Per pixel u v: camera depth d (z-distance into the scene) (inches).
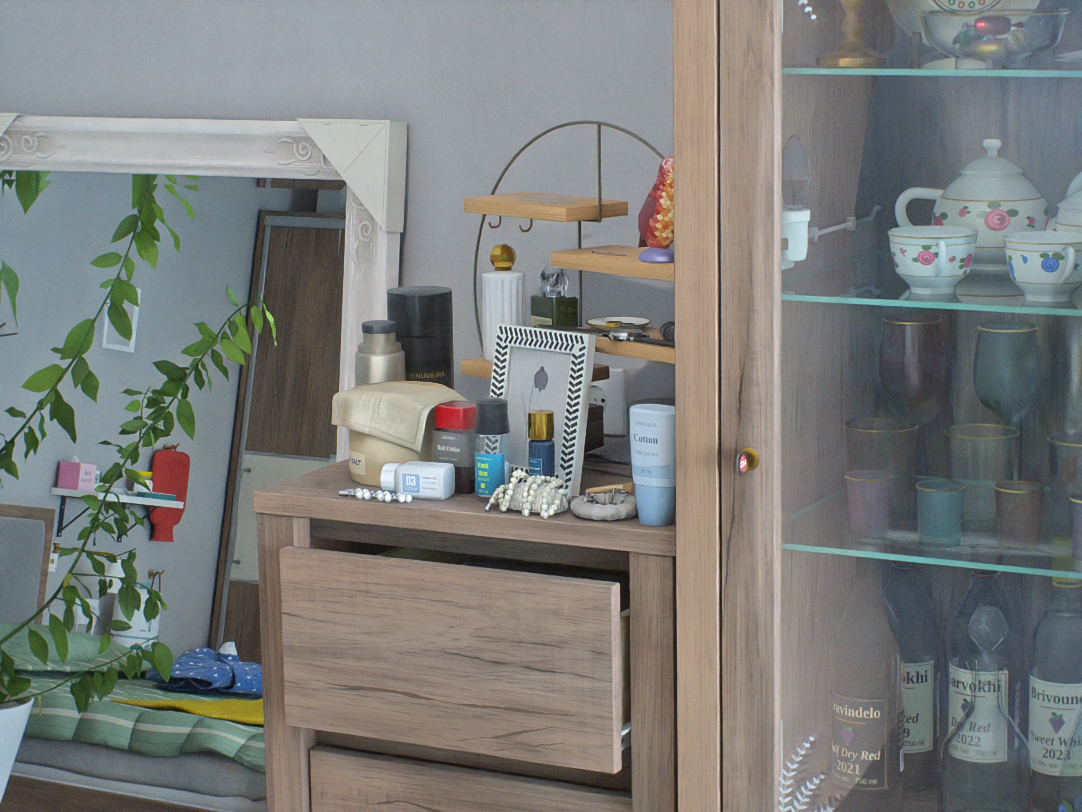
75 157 139.77
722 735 102.42
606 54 125.67
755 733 101.70
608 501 106.49
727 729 102.25
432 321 117.81
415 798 110.97
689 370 100.35
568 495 106.38
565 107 127.17
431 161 131.19
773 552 100.07
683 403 100.70
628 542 103.41
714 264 99.12
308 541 112.14
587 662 103.81
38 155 140.85
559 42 126.74
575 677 104.19
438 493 108.85
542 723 105.26
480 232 117.94
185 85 137.42
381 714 108.88
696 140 98.63
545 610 104.33
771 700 101.14
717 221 98.95
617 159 126.31
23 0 141.48
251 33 134.97
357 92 132.56
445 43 129.71
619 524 104.08
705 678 102.20
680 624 102.33
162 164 137.06
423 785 110.67
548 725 105.14
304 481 113.33
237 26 135.30
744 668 101.46
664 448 102.89
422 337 117.82
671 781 104.44
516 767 110.39
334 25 132.55
